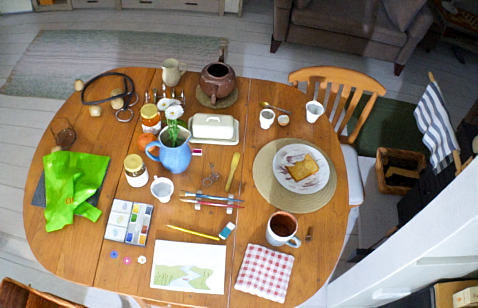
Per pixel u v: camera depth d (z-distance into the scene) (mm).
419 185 1695
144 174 1060
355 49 2522
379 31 2318
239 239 1030
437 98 944
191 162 1170
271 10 3055
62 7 2865
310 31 2444
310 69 1385
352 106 1516
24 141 2021
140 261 959
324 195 1135
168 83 1338
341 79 1433
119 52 2553
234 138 1228
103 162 1117
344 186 1167
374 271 1155
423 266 965
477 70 2985
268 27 2884
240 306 912
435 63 2906
